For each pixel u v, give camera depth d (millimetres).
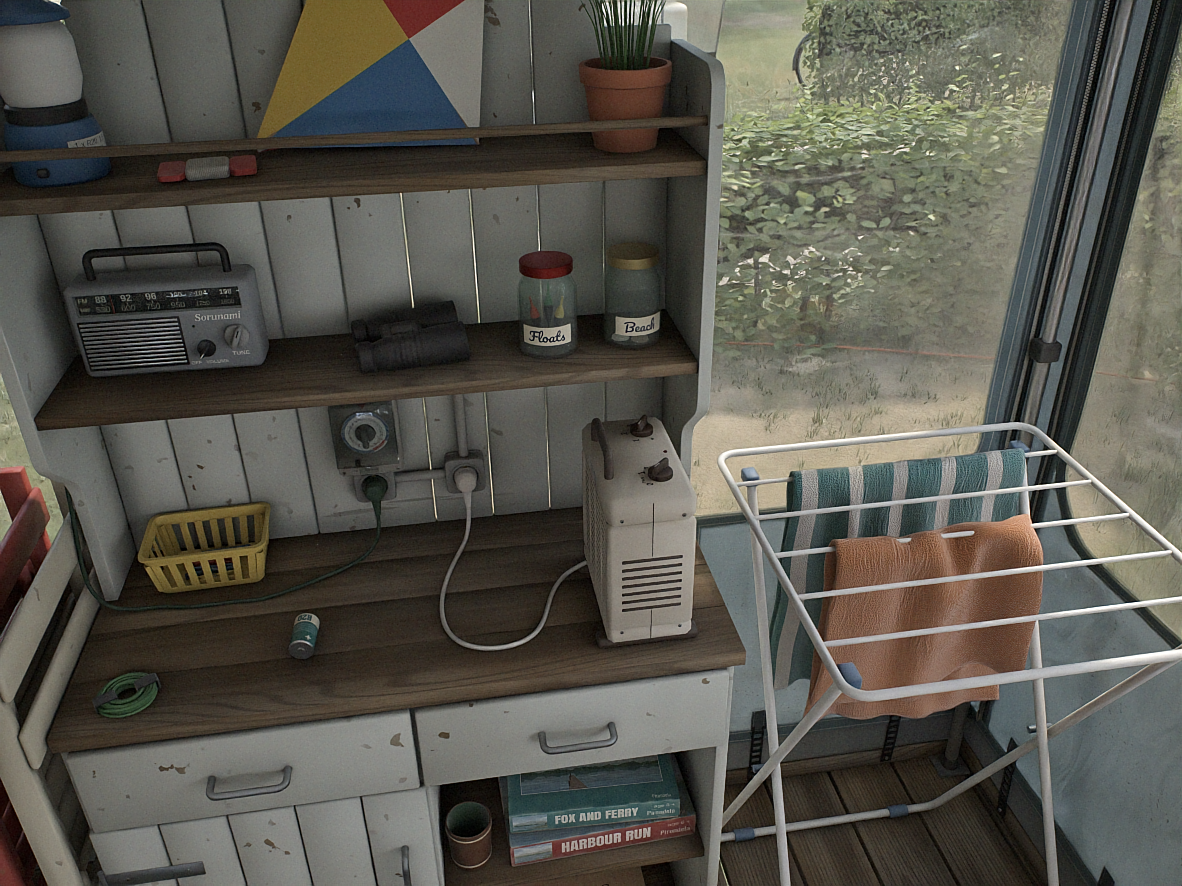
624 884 1780
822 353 5257
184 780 1286
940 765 2214
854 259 5139
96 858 1443
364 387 1288
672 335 1418
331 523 1594
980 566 1426
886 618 1414
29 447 1240
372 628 1400
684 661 1339
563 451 1599
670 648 1356
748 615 1951
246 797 1319
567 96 1330
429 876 1459
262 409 1271
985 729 2101
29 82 1089
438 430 1544
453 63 1253
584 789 1580
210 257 1356
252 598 1453
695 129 1246
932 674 1487
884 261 5169
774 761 1491
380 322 1366
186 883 1383
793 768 2186
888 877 1979
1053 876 1639
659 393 1576
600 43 1305
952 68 9789
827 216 4978
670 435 1556
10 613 1442
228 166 1166
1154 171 4782
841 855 2024
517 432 1568
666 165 1202
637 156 1228
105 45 1211
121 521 1510
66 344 1357
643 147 1248
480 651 1356
